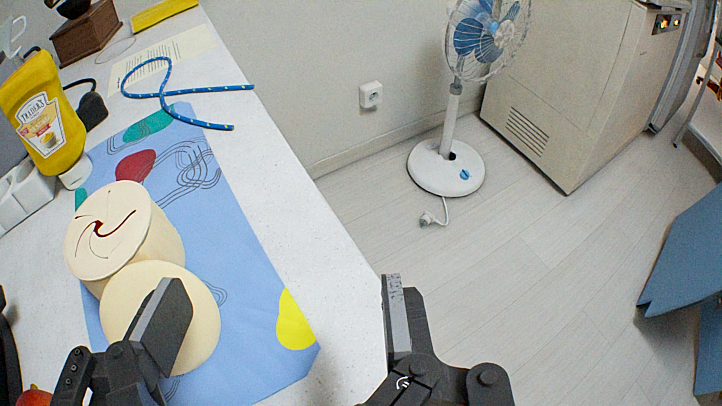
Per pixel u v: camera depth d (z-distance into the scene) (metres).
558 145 1.241
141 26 0.536
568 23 0.942
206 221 0.253
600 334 0.949
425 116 1.539
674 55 1.153
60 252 0.236
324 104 1.210
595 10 0.816
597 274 1.095
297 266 0.230
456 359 0.964
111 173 0.293
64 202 0.274
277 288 0.218
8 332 0.167
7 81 0.178
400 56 1.227
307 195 0.268
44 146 0.232
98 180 0.288
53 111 0.223
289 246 0.240
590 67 0.949
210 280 0.222
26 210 0.257
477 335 1.007
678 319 0.905
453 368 0.091
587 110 1.042
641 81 0.979
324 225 0.250
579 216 1.265
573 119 1.119
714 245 0.647
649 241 1.155
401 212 1.318
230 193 0.269
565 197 1.330
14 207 0.242
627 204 1.288
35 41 0.512
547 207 1.303
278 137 0.311
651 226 1.201
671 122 1.695
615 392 0.802
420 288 1.123
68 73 0.488
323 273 0.226
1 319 0.167
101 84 0.424
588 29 0.881
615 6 0.738
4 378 0.127
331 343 0.197
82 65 0.496
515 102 1.359
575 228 1.231
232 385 0.177
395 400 0.079
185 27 0.517
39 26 0.495
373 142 1.469
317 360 0.190
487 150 1.513
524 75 1.246
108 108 0.374
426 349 0.098
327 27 1.001
